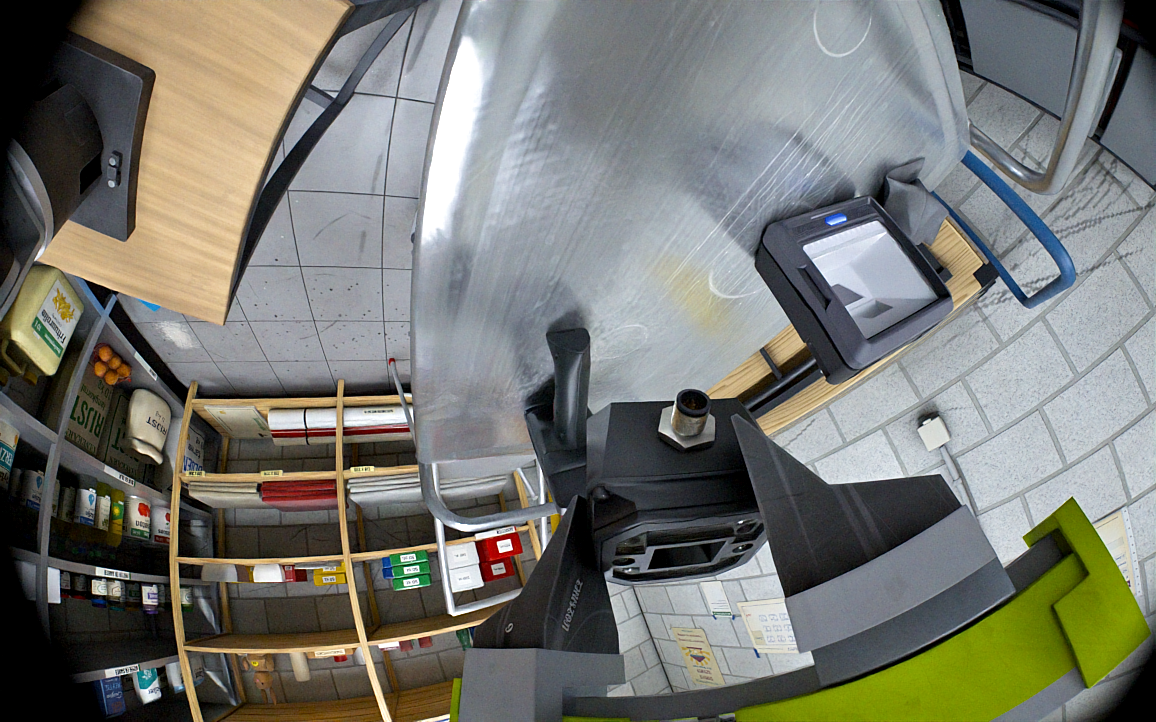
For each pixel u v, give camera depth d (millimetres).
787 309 291
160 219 115
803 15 120
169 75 59
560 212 210
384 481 1335
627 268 281
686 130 181
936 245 527
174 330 725
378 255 979
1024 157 414
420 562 1189
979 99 475
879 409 874
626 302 323
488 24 99
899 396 819
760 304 422
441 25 507
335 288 1003
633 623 1796
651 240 260
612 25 118
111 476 368
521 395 422
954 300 512
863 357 213
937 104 182
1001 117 436
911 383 788
